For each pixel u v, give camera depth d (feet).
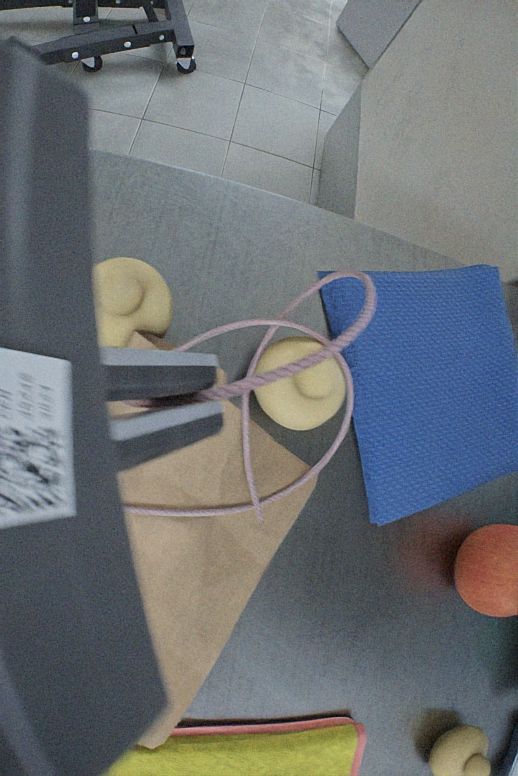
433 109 2.225
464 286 0.937
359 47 4.786
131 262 0.647
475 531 0.825
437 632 0.816
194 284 0.765
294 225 0.845
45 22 3.653
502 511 0.911
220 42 4.281
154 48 4.008
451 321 0.911
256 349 0.782
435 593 0.826
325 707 0.719
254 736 0.657
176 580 0.634
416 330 0.876
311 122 4.449
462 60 1.936
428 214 2.179
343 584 0.768
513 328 1.002
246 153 4.125
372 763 0.726
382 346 0.843
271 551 0.728
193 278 0.766
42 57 3.161
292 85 4.469
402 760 0.747
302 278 0.832
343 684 0.737
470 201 1.824
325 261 0.854
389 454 0.814
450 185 1.999
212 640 0.650
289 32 4.634
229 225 0.802
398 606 0.796
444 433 0.862
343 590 0.766
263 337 0.790
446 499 0.848
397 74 2.769
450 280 0.929
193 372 0.318
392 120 2.769
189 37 3.608
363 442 0.812
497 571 0.700
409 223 2.369
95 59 3.570
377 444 0.809
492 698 0.842
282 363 0.687
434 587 0.827
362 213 3.063
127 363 0.233
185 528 0.649
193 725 0.642
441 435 0.859
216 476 0.675
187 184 0.789
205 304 0.766
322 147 4.431
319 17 4.868
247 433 0.690
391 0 3.907
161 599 0.620
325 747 0.653
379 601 0.785
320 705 0.717
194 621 0.640
